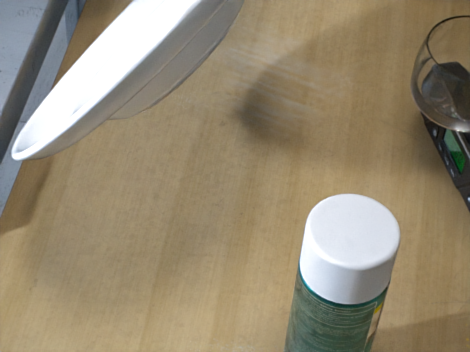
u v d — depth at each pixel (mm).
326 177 978
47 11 1058
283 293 895
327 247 693
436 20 1123
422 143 1012
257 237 931
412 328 880
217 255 916
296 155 993
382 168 989
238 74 1057
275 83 1052
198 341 862
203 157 986
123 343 857
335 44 1092
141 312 876
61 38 2388
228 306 884
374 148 1004
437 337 876
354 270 687
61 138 722
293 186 970
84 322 867
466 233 946
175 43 689
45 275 894
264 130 1011
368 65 1075
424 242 937
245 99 1036
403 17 1123
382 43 1096
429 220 953
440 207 963
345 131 1016
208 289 894
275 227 939
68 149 983
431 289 906
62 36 2392
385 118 1030
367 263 687
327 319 731
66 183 958
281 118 1022
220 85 1046
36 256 906
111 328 865
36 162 971
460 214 959
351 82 1058
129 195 953
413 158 999
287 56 1077
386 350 866
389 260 694
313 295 722
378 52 1088
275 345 863
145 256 912
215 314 879
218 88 1043
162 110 1020
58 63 2338
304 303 737
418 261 924
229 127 1011
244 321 876
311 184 972
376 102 1043
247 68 1063
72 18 1291
